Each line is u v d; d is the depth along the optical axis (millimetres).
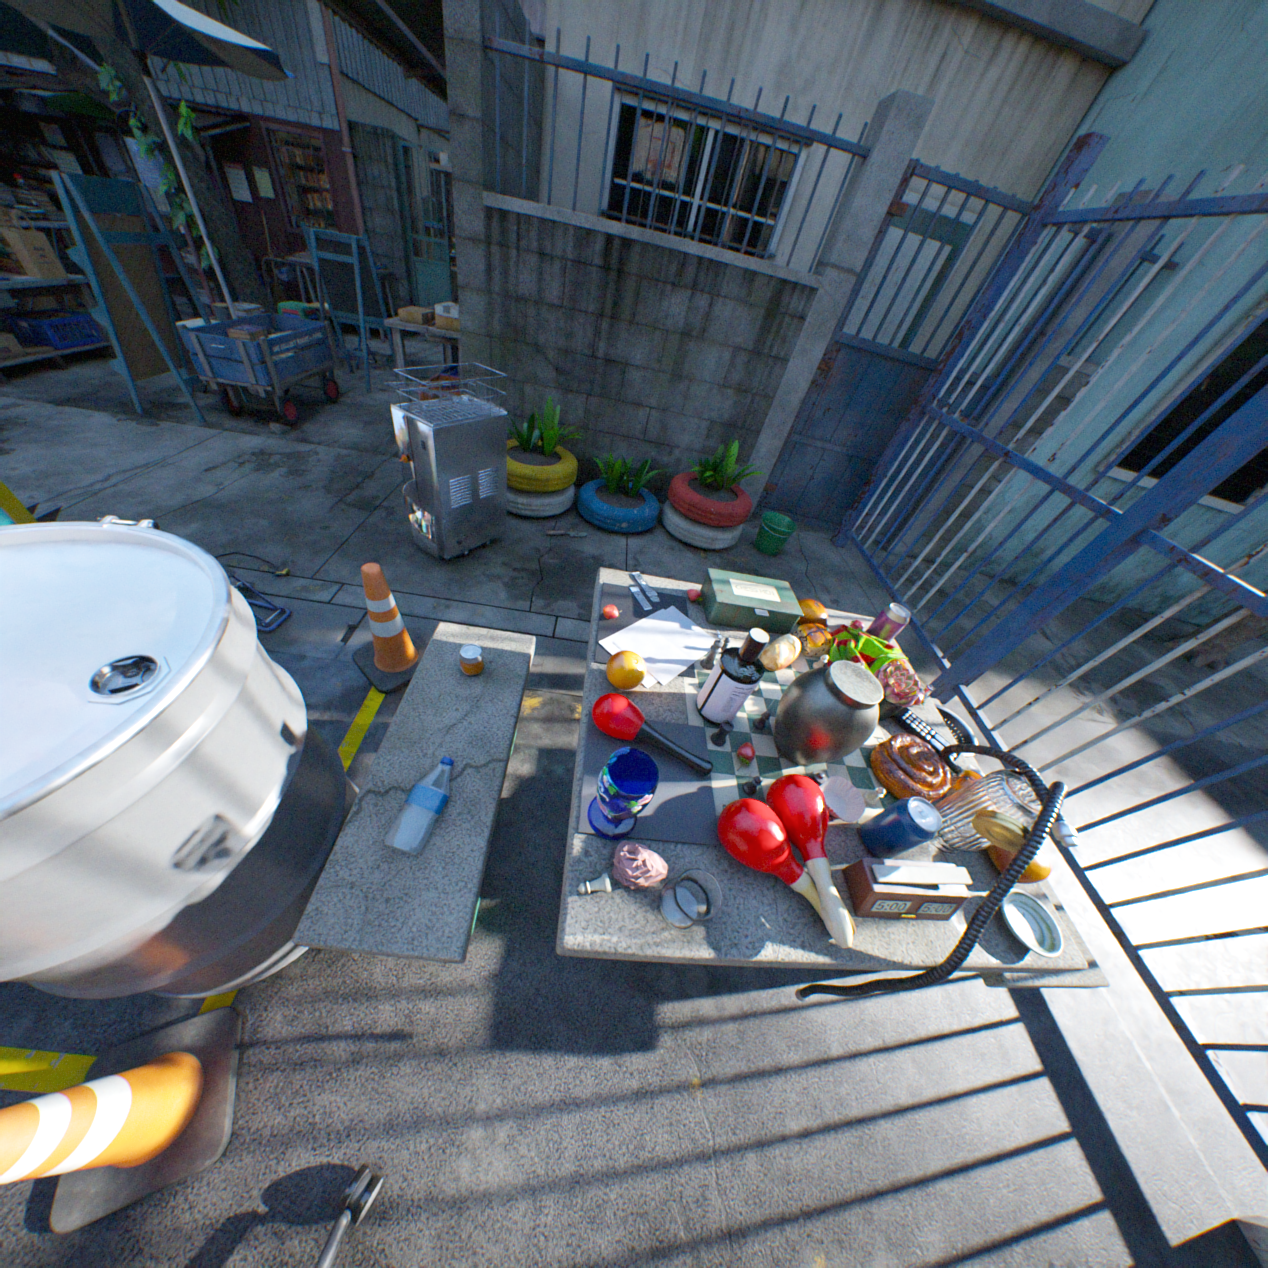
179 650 541
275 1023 866
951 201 2765
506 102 1923
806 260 3066
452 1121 817
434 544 2036
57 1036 781
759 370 2366
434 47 2130
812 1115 918
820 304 2112
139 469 2218
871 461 2769
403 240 4711
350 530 2157
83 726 447
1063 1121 976
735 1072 953
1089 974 842
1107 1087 1040
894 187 1770
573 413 2593
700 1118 886
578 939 503
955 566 2048
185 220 3722
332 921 688
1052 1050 1082
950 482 2775
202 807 560
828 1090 955
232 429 2731
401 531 2228
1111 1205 879
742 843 556
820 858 566
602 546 2469
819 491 2944
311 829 833
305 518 2163
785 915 563
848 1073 984
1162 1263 824
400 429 1703
